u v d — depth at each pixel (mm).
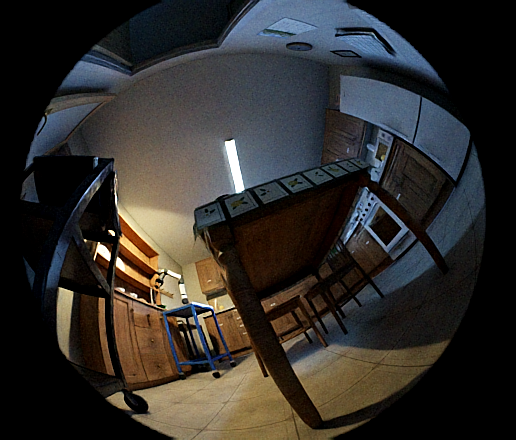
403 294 433
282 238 781
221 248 395
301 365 516
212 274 2895
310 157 2691
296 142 2336
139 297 1346
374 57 409
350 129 1588
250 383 480
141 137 1320
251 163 2316
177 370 749
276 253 881
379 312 527
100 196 422
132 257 1478
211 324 1965
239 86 1391
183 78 1054
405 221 373
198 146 1785
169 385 469
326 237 1052
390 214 1247
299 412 83
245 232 616
